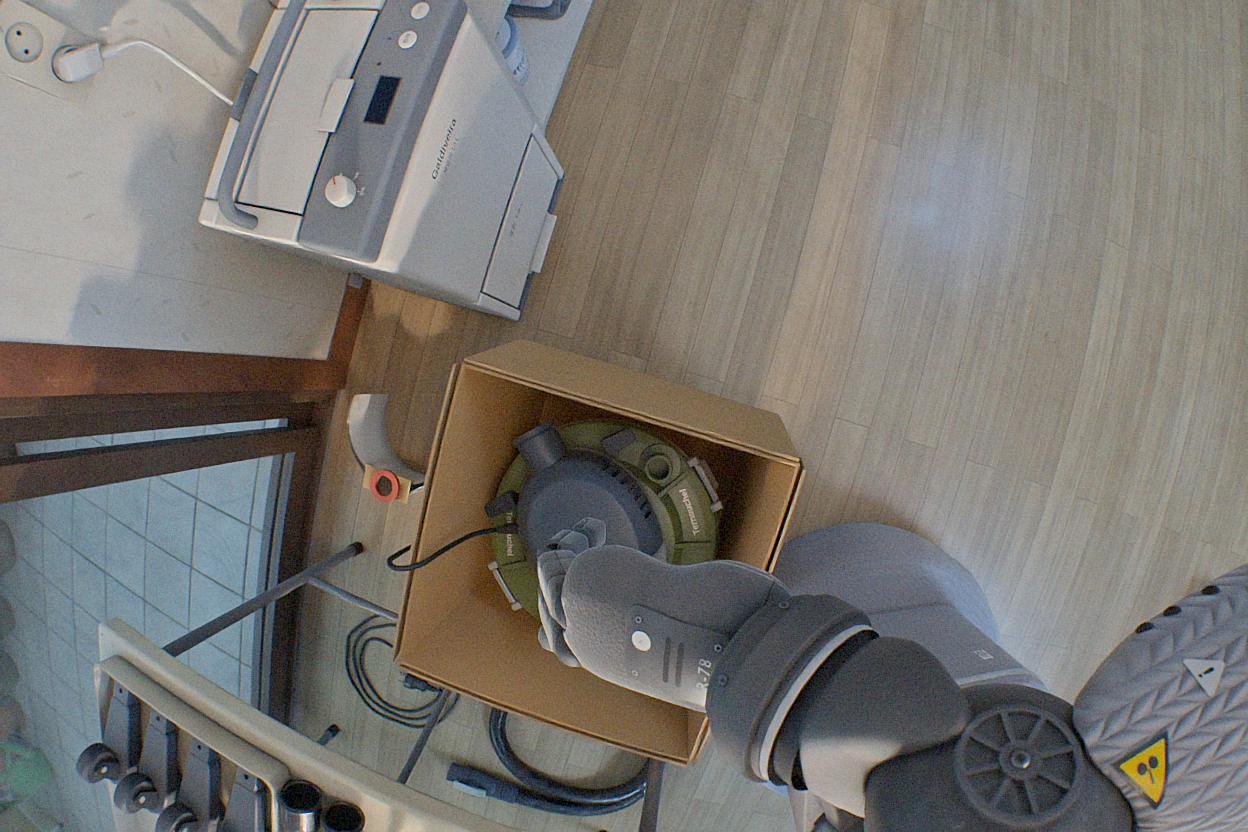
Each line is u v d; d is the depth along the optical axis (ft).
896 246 3.177
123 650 1.582
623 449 2.507
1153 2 2.797
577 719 2.077
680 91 3.248
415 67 1.497
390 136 1.516
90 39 1.146
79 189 1.352
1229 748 0.235
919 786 0.331
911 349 3.204
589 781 3.559
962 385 3.182
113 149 1.430
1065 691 3.193
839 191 3.192
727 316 3.303
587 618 0.650
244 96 1.513
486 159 2.142
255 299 2.496
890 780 0.363
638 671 0.619
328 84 1.531
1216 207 2.867
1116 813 0.254
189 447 2.373
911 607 2.705
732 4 3.176
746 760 0.462
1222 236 2.876
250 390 2.617
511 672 2.279
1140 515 3.079
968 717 0.342
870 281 3.207
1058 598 3.175
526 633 2.672
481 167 2.125
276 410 3.180
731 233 3.273
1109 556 3.120
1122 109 2.920
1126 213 2.976
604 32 3.268
